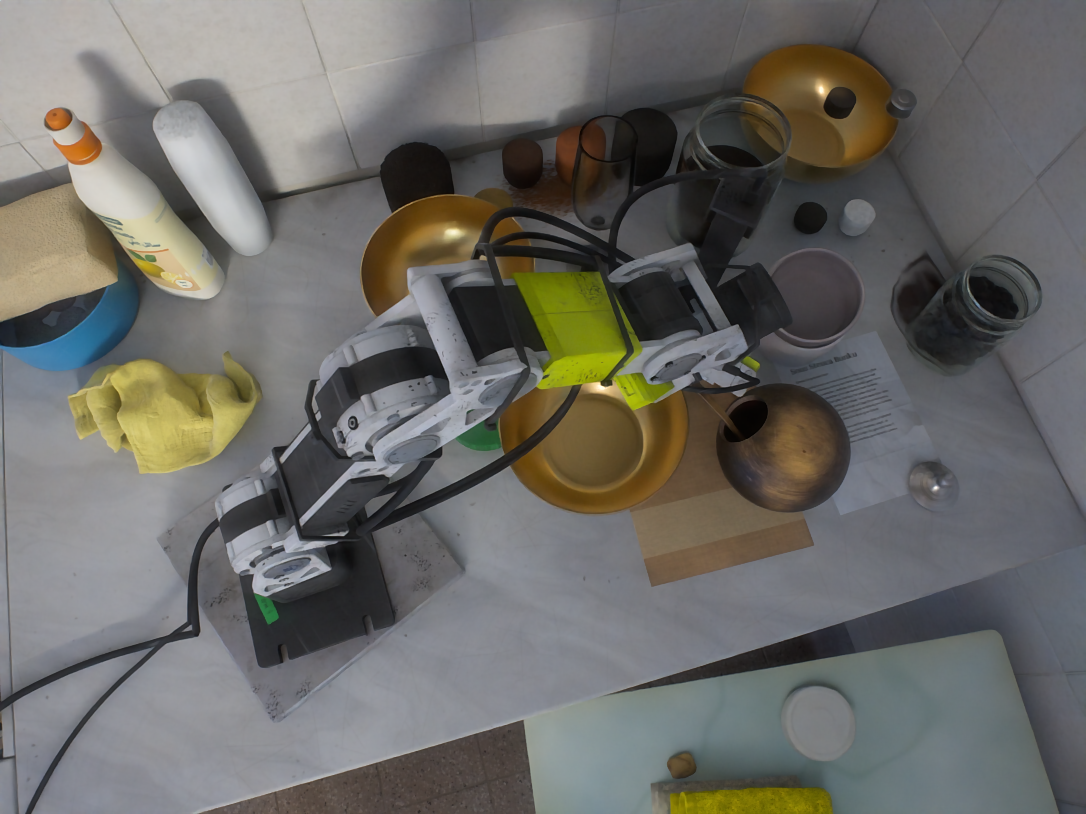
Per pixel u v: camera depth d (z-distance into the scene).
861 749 0.831
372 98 0.793
